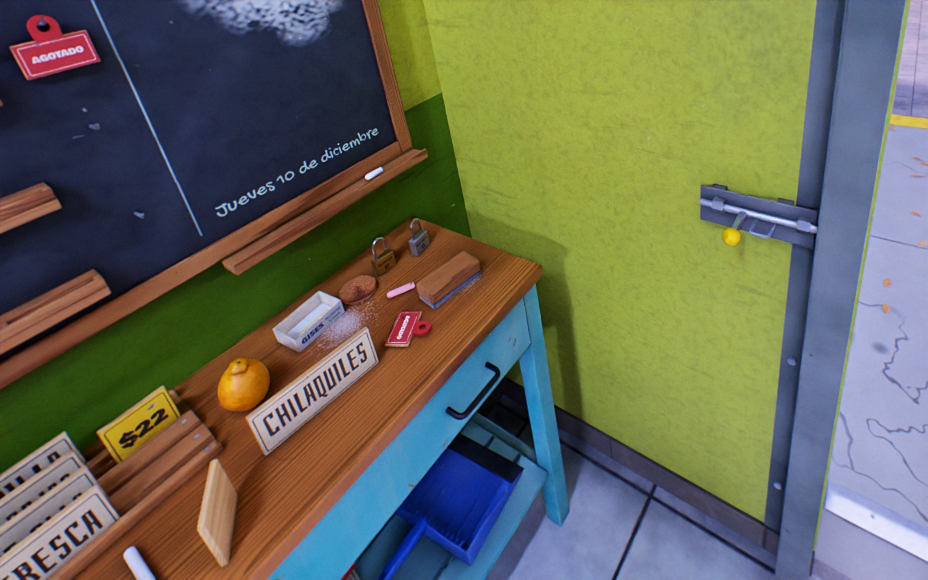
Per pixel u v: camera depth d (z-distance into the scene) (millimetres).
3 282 635
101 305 719
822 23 699
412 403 756
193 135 786
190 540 619
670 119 900
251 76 844
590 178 1066
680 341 1099
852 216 714
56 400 714
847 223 722
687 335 1080
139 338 787
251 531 620
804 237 801
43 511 611
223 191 834
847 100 660
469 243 1089
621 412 1323
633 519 1280
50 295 662
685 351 1102
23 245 645
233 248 851
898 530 1193
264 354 874
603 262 1143
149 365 804
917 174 2460
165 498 667
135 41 710
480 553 1067
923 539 1172
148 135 738
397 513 1149
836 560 1159
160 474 683
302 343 869
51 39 625
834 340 806
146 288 755
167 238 777
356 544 713
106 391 762
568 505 1299
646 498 1320
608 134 994
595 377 1330
